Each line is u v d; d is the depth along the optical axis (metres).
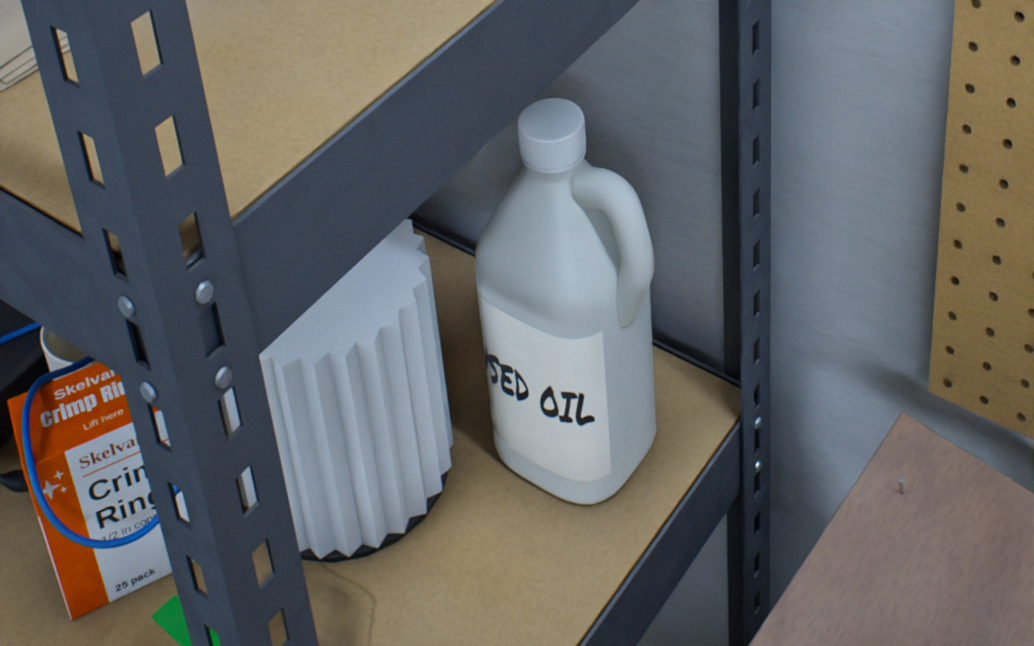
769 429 1.092
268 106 0.629
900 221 0.966
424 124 0.656
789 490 1.142
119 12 0.494
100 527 0.929
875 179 0.964
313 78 0.644
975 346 0.938
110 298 0.559
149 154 0.519
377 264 0.960
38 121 0.628
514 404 0.987
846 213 0.991
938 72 0.901
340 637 0.929
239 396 0.588
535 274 0.924
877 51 0.921
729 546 1.176
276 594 0.637
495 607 0.942
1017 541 0.832
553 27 0.727
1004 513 0.844
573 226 0.922
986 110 0.859
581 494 0.993
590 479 0.986
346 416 0.922
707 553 1.237
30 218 0.580
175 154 0.605
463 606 0.943
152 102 0.515
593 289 0.922
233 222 0.570
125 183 0.515
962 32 0.847
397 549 0.980
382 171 0.639
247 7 0.691
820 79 0.956
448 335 1.134
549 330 0.932
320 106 0.627
